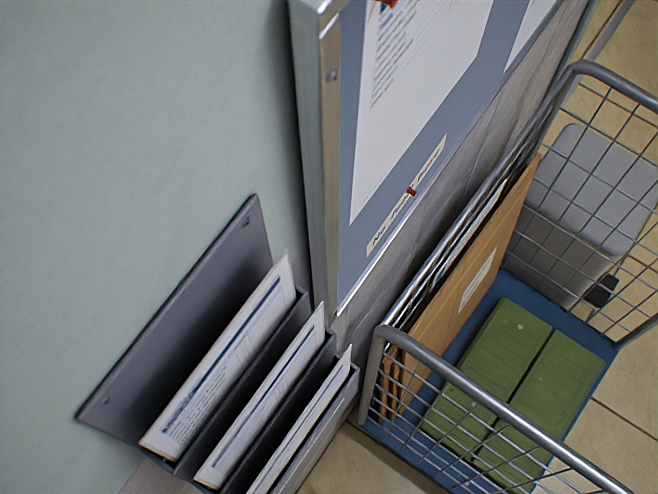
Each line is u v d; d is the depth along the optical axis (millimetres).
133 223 362
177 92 329
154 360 477
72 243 324
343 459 2056
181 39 308
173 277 443
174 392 552
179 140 355
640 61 2483
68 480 481
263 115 424
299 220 603
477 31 679
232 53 352
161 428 481
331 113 438
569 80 1291
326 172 496
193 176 390
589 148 1814
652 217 2297
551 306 2058
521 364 1958
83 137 287
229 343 507
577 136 1826
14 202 273
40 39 238
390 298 1419
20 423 377
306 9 348
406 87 574
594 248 1767
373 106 526
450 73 680
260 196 494
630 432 2082
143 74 299
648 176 1791
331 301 770
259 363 588
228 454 574
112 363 436
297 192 558
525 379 1945
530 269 2059
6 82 236
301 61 390
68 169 291
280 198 531
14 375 344
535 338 1981
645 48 2500
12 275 298
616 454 2062
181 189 386
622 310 2199
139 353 448
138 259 388
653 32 2521
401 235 1100
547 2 925
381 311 1410
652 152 2371
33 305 324
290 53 408
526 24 882
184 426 527
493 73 884
